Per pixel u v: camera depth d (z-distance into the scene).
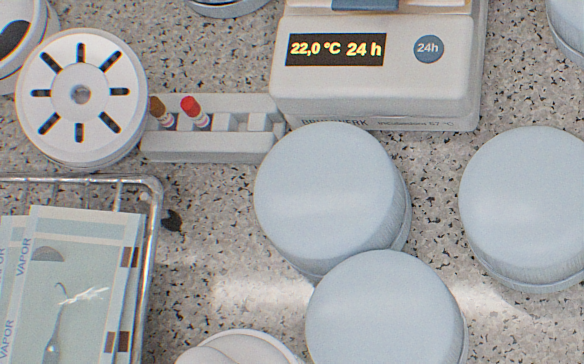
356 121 0.719
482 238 0.654
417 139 0.739
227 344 0.644
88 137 0.652
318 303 0.648
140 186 0.744
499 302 0.702
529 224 0.651
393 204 0.674
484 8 0.739
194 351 0.591
